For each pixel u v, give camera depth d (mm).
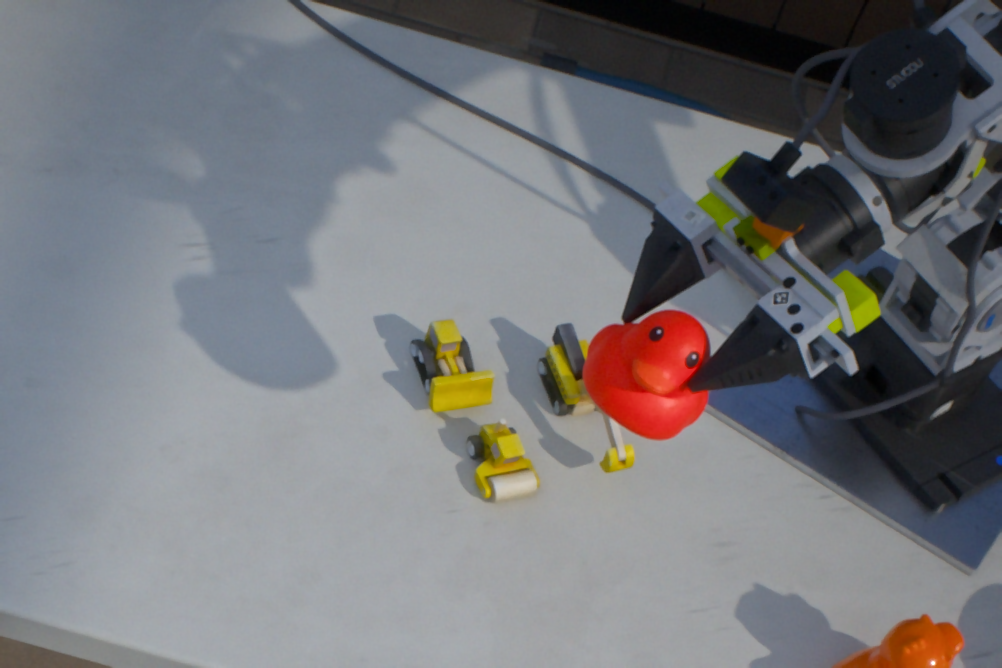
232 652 1396
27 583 1399
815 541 1527
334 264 1594
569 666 1434
